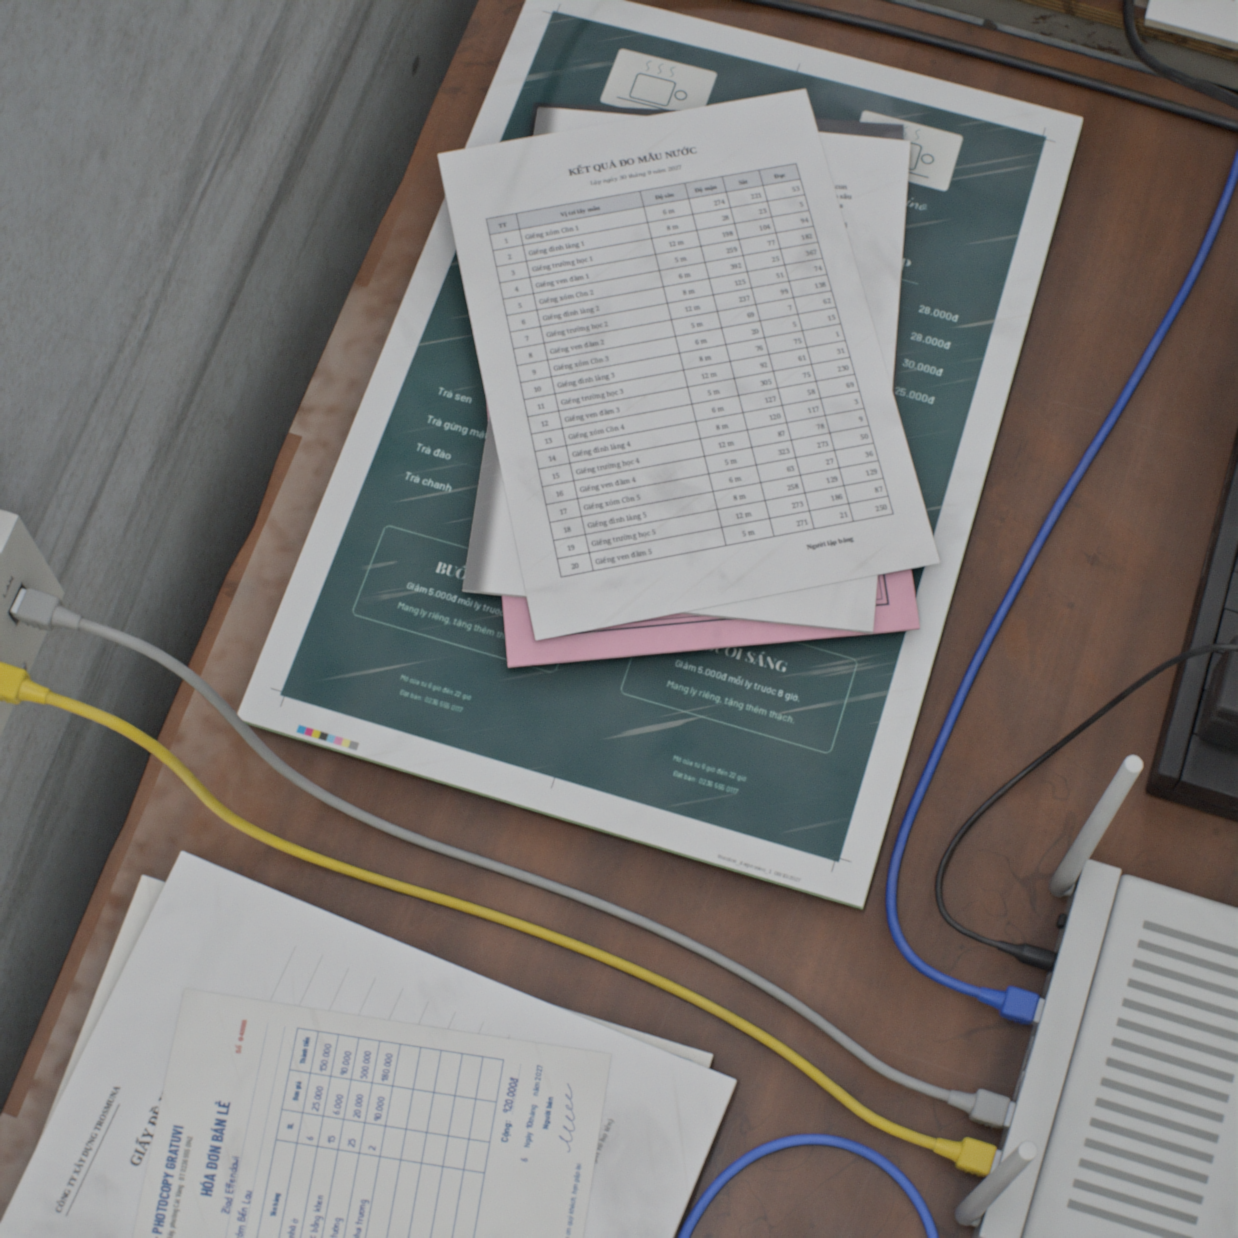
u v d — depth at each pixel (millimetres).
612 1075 1101
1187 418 1243
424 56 1461
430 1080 1101
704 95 1310
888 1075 1094
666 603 1177
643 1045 1106
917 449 1224
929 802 1166
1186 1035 1084
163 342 1169
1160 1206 1054
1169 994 1091
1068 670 1191
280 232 1295
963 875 1151
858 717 1169
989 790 1167
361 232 1447
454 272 1270
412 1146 1089
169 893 1138
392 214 1300
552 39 1327
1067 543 1217
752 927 1143
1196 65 1346
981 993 1104
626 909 1144
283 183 1274
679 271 1249
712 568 1184
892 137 1285
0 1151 1108
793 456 1207
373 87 1378
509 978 1136
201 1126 1094
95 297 1065
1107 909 1107
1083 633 1198
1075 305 1270
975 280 1262
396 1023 1111
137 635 1265
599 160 1277
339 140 1347
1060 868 1102
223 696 1194
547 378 1227
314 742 1171
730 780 1158
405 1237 1073
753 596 1178
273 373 1361
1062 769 1171
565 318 1240
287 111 1243
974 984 1131
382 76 1389
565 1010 1117
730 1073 1117
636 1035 1112
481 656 1185
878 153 1276
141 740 999
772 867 1141
